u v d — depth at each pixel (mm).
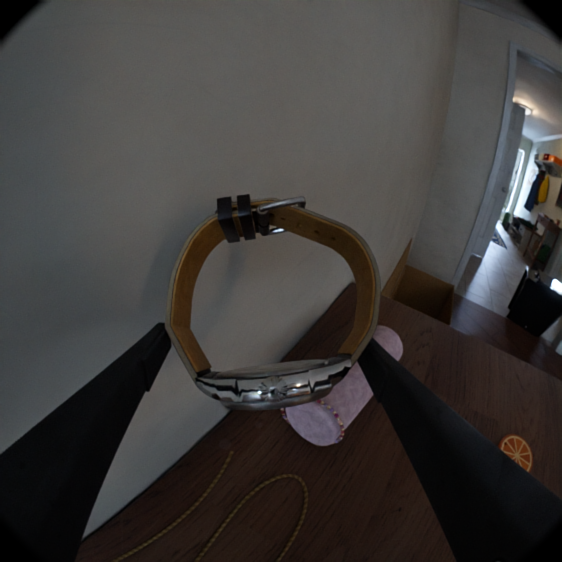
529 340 1669
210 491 167
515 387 274
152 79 69
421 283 1655
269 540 139
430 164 1183
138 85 66
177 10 58
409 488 177
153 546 116
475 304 2020
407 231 1134
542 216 2998
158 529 130
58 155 56
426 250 2035
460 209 1759
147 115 76
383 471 193
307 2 100
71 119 54
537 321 1668
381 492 176
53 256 67
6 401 58
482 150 1484
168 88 76
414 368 301
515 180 5148
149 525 130
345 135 214
